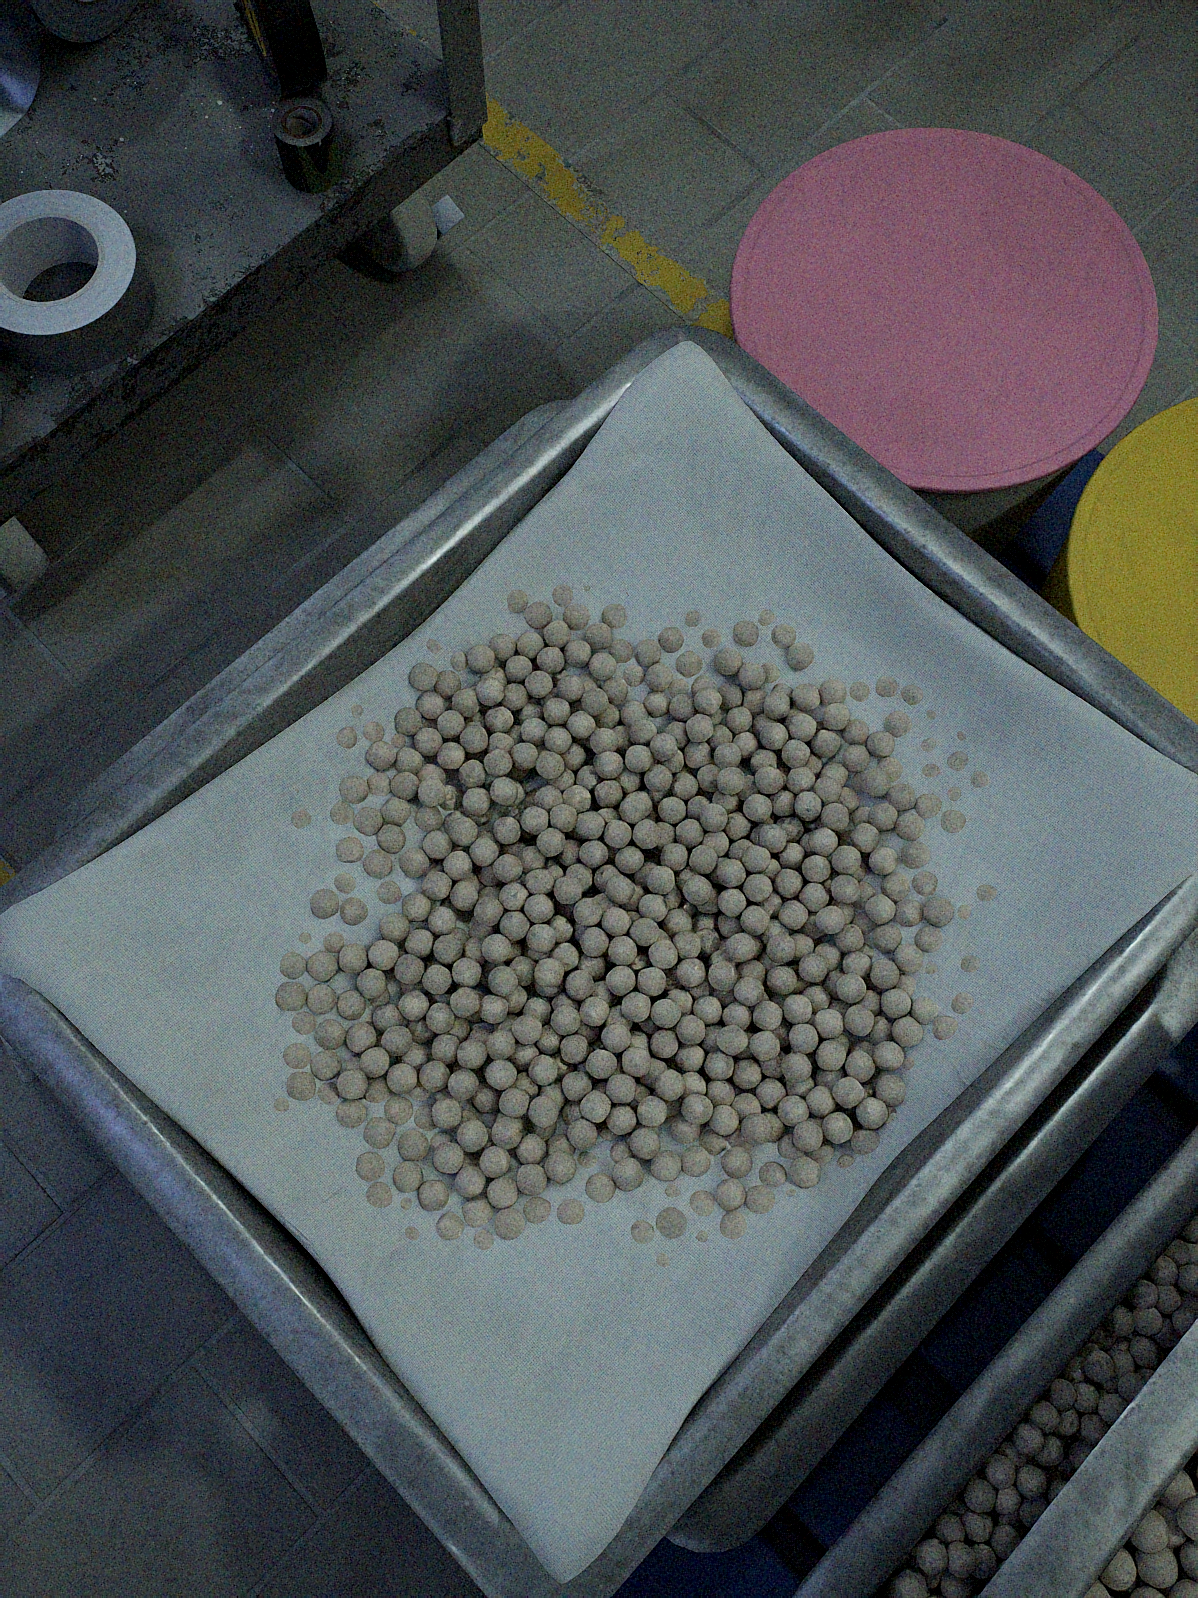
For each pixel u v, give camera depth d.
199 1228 0.667
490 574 0.809
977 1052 0.726
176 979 0.728
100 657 1.212
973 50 1.429
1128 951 0.712
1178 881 0.725
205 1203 0.669
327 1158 0.720
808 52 1.426
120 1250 1.063
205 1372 1.039
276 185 1.123
